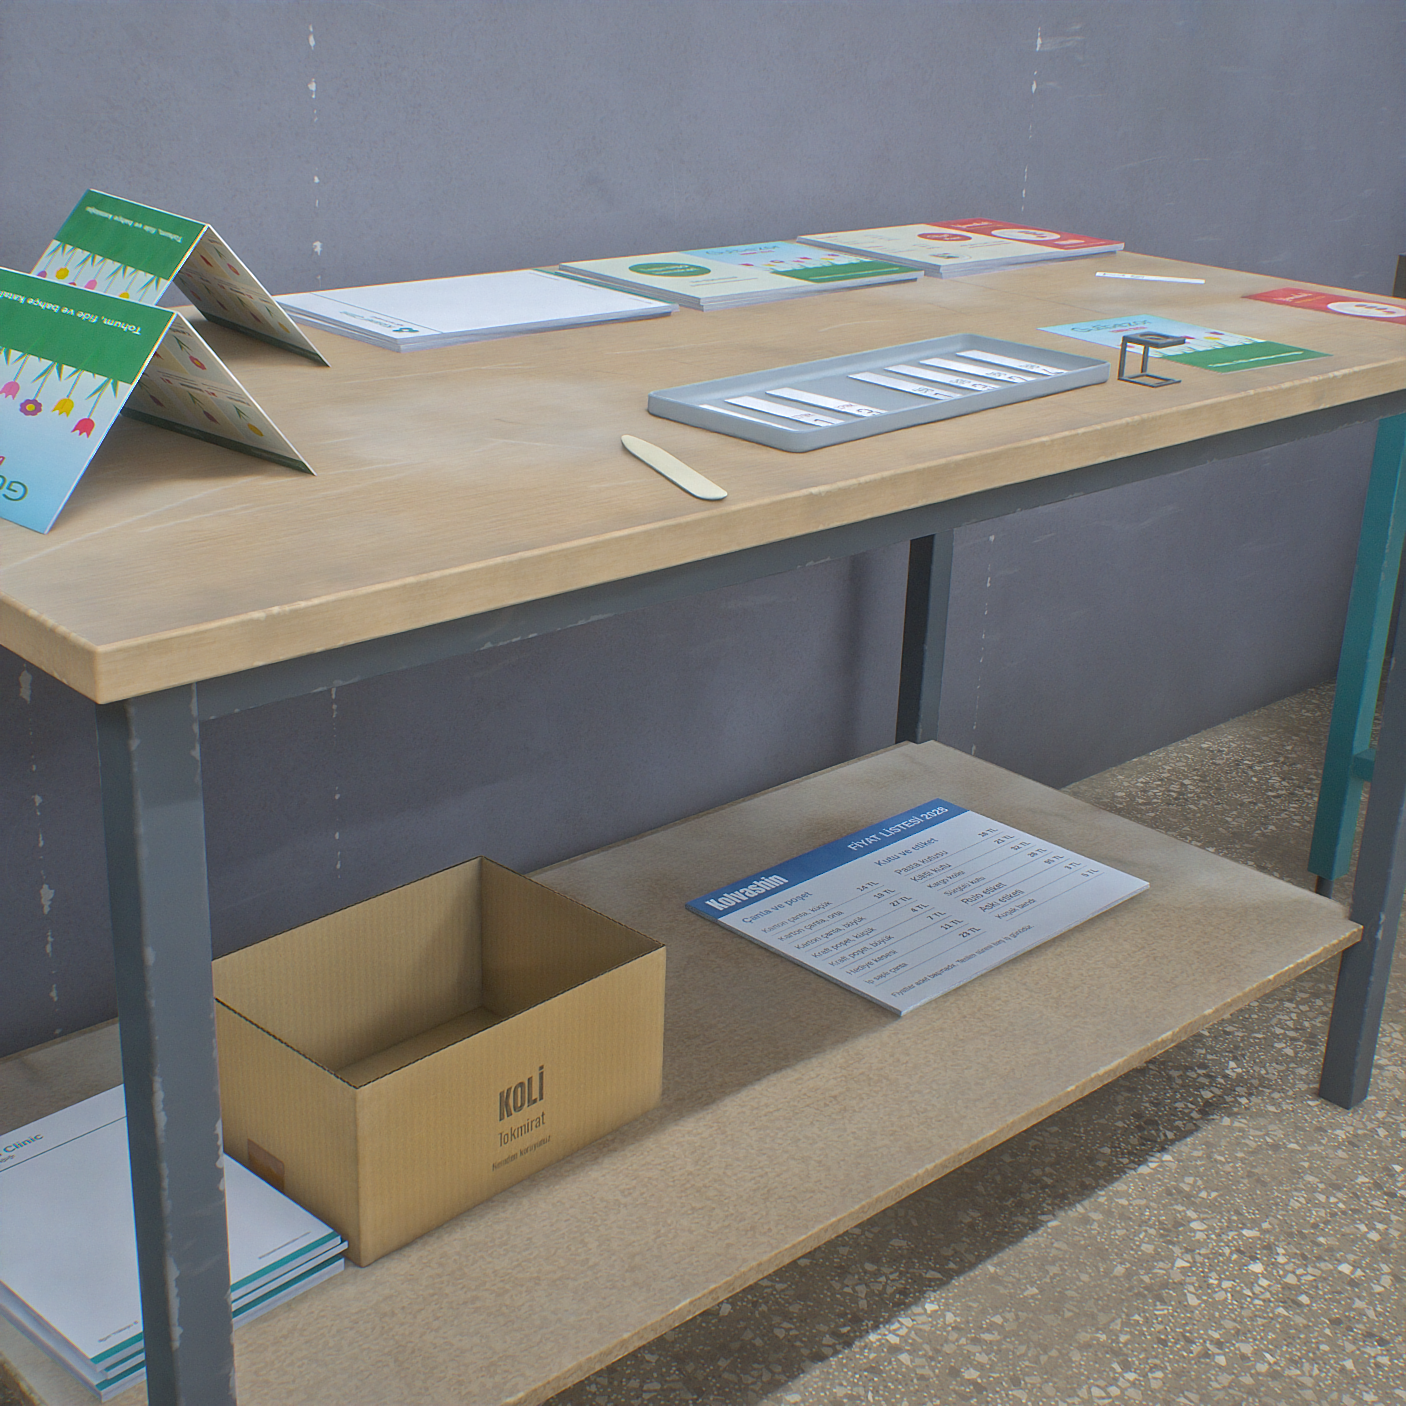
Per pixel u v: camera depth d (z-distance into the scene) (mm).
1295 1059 2324
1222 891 2224
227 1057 1623
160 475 1269
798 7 2215
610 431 1415
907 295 1961
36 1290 1480
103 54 1701
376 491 1252
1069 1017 1957
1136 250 2763
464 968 1898
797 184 2292
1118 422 1500
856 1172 1704
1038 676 2900
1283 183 2958
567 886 2179
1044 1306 1895
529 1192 1661
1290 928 2147
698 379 1580
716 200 2216
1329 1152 2150
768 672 2502
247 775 2015
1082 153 2623
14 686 1815
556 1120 1683
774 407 1480
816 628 2539
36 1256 1517
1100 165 2655
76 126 1703
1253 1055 2329
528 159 2029
